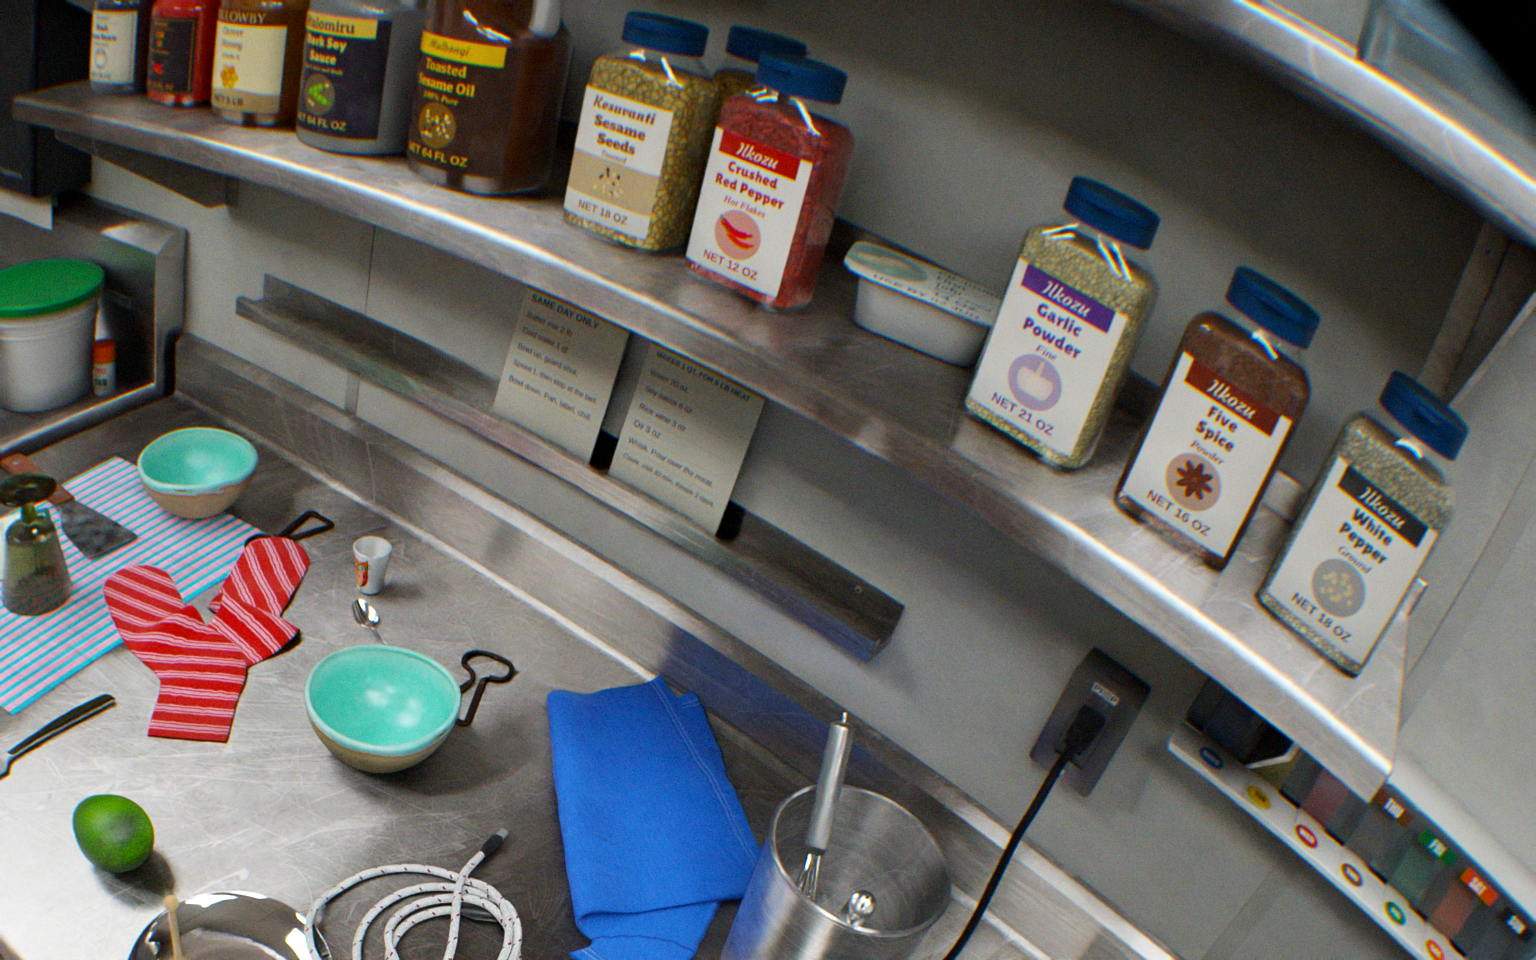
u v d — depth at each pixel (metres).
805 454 1.090
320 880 1.113
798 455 1.096
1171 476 0.648
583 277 0.795
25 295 1.463
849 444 1.051
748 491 1.161
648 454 1.185
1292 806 0.844
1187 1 0.398
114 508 1.441
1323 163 0.579
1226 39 0.400
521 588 1.415
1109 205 0.569
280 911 1.072
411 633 1.351
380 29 0.827
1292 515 0.768
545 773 1.240
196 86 1.013
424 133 0.854
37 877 1.068
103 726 1.198
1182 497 0.651
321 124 0.911
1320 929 0.949
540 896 1.138
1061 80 0.690
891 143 0.830
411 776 1.211
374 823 1.165
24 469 1.469
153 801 1.144
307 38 0.860
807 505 1.123
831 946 0.948
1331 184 0.586
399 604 1.382
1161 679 0.955
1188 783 0.988
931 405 0.734
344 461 1.494
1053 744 1.020
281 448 1.561
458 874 1.130
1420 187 0.528
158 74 1.005
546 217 0.862
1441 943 0.777
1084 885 1.118
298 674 1.283
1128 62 0.640
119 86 1.061
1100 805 1.072
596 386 1.184
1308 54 0.369
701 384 1.108
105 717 1.206
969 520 1.010
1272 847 0.951
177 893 1.080
